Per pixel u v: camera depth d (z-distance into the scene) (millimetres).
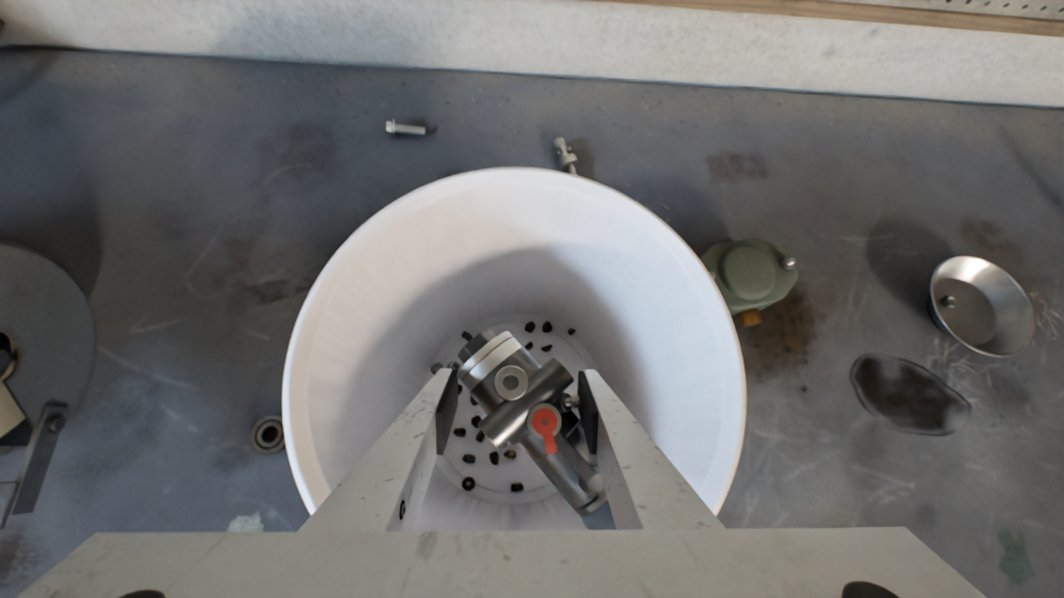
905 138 695
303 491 241
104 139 597
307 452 250
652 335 382
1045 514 521
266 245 563
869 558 52
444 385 145
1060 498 528
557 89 678
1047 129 723
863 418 544
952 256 630
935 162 684
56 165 579
